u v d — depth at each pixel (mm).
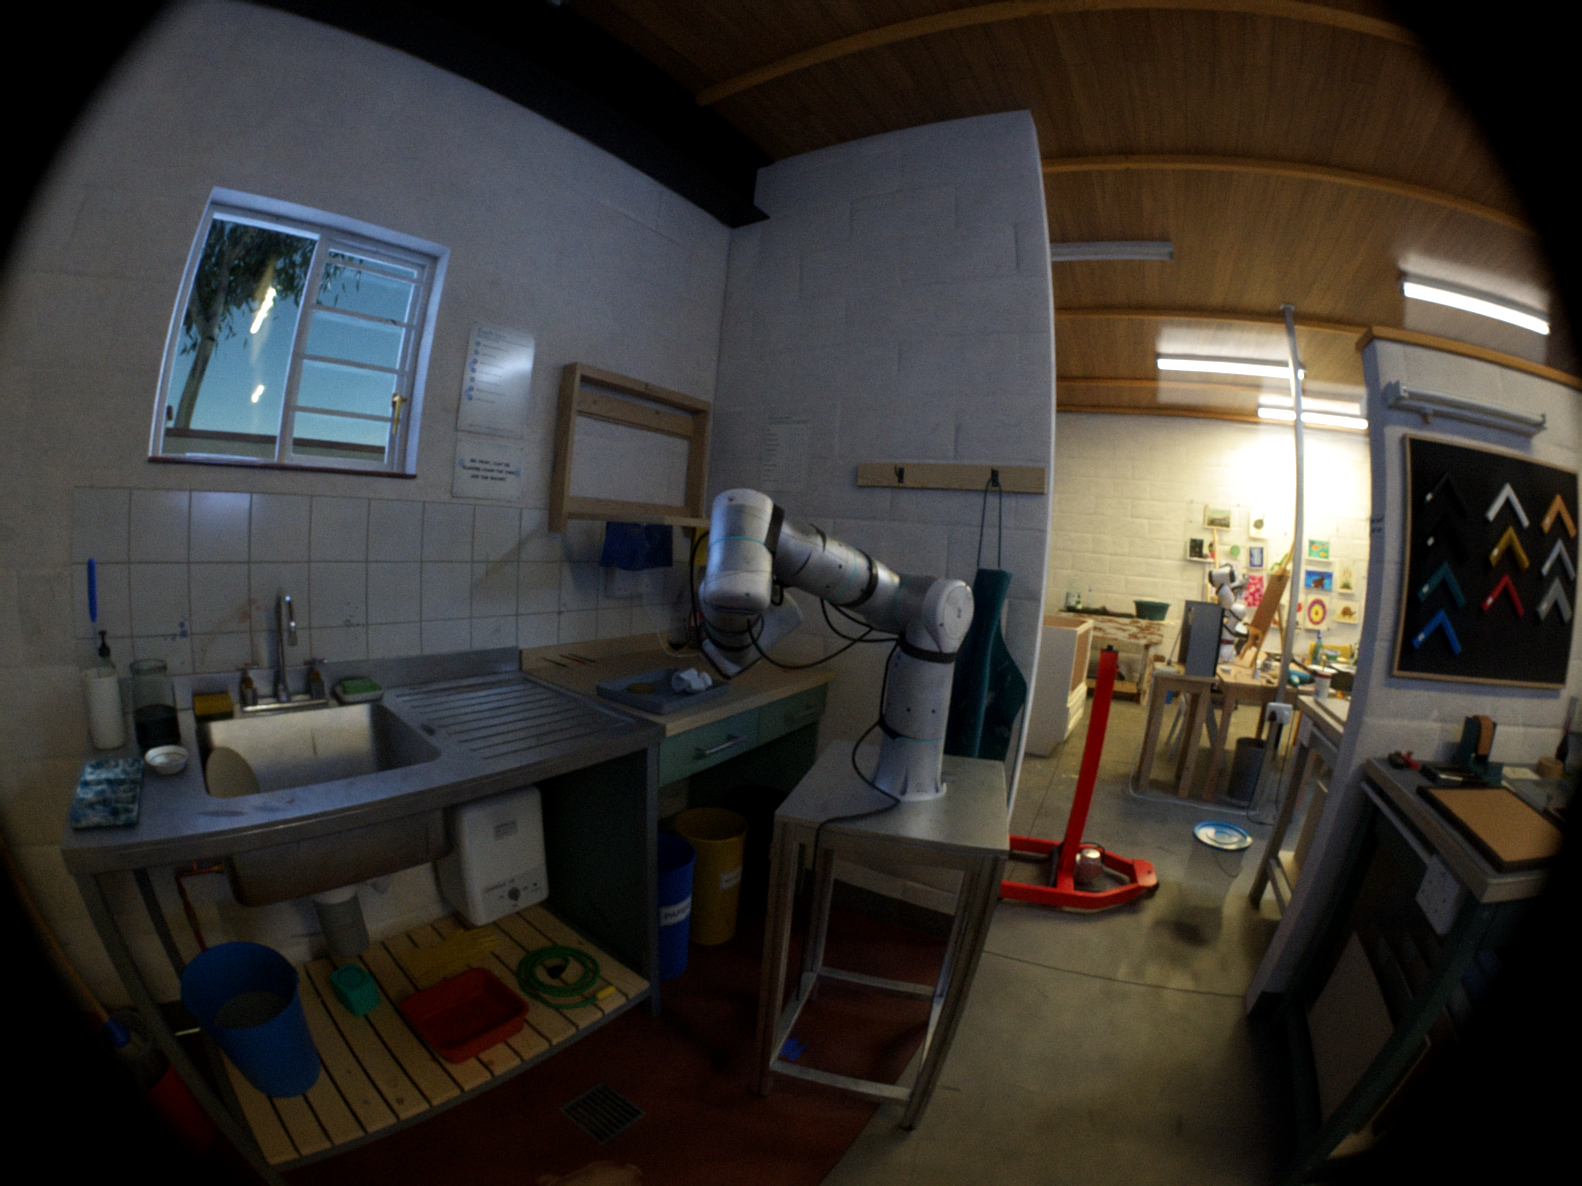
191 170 599
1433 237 1049
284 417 1034
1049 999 1335
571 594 1741
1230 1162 519
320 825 623
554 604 1689
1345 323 2127
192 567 809
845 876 1920
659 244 1876
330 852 702
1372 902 837
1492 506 676
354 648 1166
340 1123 529
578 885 1485
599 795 1405
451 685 1338
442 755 919
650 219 1822
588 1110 905
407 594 1285
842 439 1930
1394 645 899
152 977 550
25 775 388
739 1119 942
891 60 1383
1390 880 814
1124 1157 674
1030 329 1574
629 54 1376
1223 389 3795
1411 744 843
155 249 594
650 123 1602
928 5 1104
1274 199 1465
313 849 676
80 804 345
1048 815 2671
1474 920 303
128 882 580
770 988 1002
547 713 1259
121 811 393
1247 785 2547
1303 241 1634
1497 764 541
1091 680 5296
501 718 1187
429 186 1148
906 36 1221
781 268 2050
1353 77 656
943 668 1048
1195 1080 842
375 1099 635
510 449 1510
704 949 1625
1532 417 524
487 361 1407
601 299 1708
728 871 1642
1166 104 1234
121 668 653
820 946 1374
